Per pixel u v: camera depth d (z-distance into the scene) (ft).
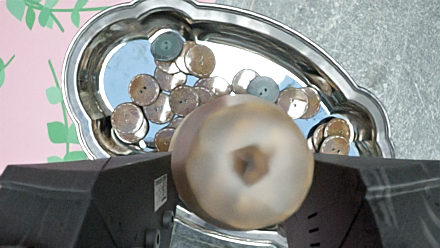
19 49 0.756
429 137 0.805
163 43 0.730
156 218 0.289
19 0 0.736
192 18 0.682
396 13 0.756
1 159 0.799
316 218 0.234
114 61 0.763
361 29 0.764
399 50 0.771
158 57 0.720
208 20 0.684
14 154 0.797
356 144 0.796
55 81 0.772
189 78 0.771
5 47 0.753
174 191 0.387
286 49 0.712
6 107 0.778
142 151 0.695
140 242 0.233
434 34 0.763
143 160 0.247
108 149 0.735
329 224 0.202
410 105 0.792
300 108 0.752
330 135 0.748
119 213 0.189
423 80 0.782
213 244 0.838
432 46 0.768
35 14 0.743
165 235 0.328
